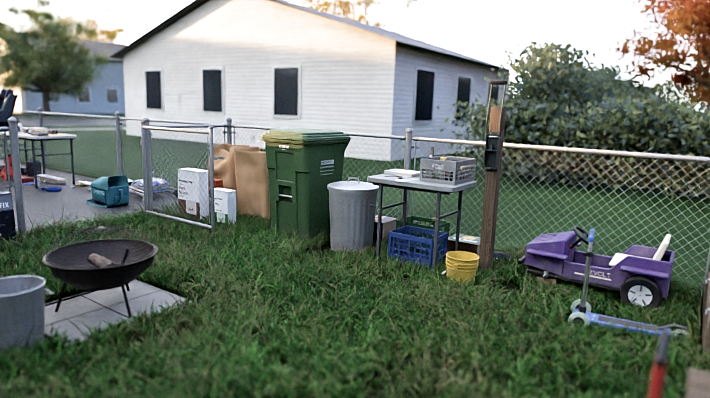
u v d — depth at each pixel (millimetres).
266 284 3263
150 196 5467
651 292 3238
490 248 3942
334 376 2289
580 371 2418
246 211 5554
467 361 2496
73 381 2285
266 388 2244
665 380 1578
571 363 2496
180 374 2271
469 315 3132
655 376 1582
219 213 5184
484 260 3981
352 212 4348
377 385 2327
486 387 2258
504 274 3747
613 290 3625
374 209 4490
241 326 2778
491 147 3772
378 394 2214
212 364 2420
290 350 2519
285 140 4585
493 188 3862
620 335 2774
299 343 2623
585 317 2974
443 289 3272
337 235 4445
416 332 2869
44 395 2088
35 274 3407
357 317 2966
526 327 2977
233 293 3327
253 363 2414
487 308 3004
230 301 3243
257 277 3478
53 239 4155
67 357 2401
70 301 3168
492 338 2675
